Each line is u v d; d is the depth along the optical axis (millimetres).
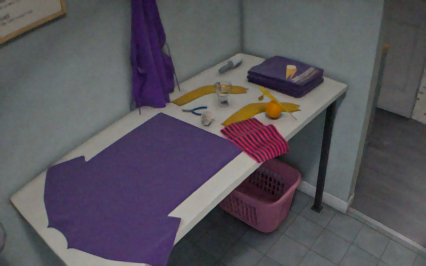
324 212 2259
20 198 1156
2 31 863
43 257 1428
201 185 1154
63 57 1111
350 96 1733
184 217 1063
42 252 1413
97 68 1261
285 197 1935
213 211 2270
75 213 1082
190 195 1127
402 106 3051
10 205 1184
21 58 973
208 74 1757
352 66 1619
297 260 2012
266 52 1888
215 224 2198
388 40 2723
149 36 1342
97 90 1313
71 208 1099
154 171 1207
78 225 1044
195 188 1142
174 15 1449
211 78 1720
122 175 1200
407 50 2689
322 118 1934
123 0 1197
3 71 938
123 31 1275
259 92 1600
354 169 2018
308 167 2230
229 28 1796
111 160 1263
